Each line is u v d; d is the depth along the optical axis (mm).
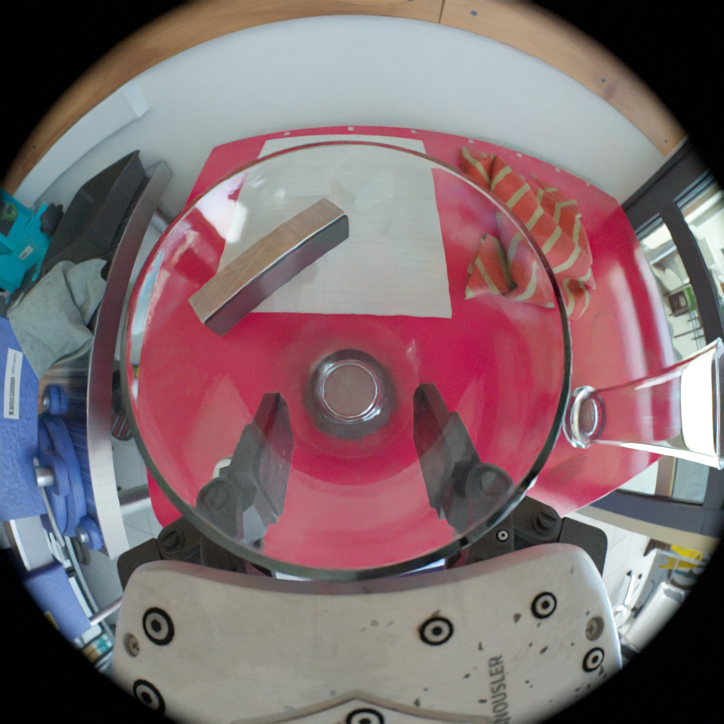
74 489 139
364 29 111
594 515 447
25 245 137
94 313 193
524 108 190
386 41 129
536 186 239
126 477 928
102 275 202
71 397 174
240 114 220
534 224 205
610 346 205
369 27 108
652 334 213
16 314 85
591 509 467
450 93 200
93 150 151
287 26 96
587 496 175
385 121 263
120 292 228
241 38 98
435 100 217
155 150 225
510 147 274
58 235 173
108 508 171
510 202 206
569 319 208
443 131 272
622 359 203
